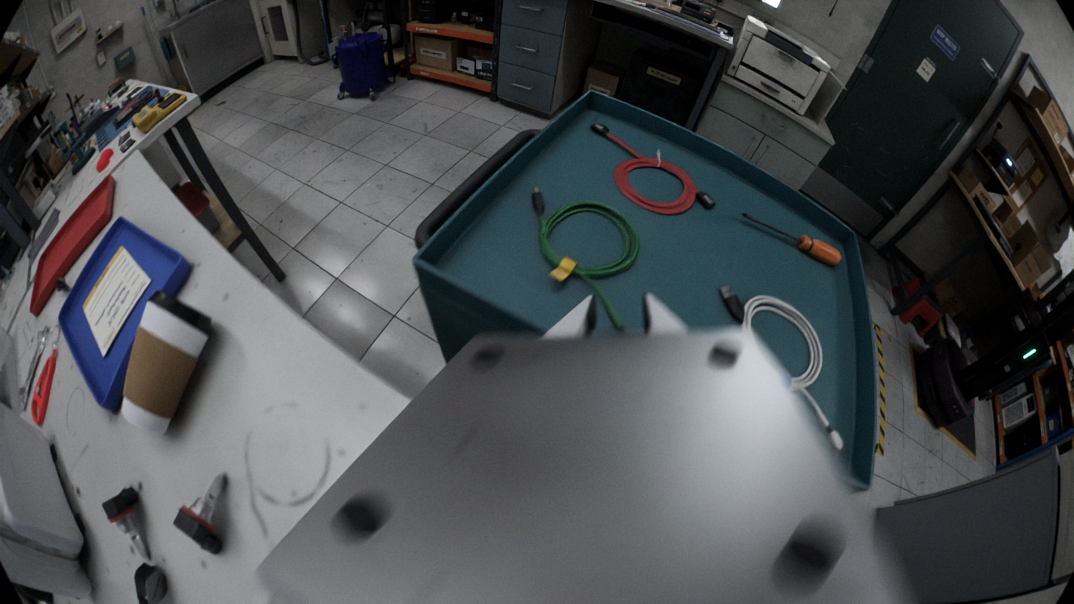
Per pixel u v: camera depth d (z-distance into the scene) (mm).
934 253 1448
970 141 814
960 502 459
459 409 56
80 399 135
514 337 84
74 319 167
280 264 1150
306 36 2056
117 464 128
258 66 2212
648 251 331
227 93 1943
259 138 1573
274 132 1607
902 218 1502
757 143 1387
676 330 120
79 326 167
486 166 421
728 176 430
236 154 1487
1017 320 1003
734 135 1425
